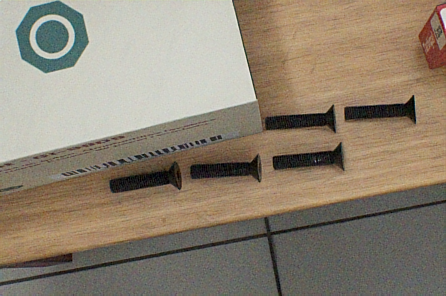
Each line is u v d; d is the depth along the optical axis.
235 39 0.758
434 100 0.937
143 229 0.939
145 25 0.762
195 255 1.555
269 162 0.939
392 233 1.543
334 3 0.949
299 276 1.544
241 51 0.757
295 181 0.937
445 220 1.541
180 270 1.554
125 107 0.757
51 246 0.942
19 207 0.946
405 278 1.536
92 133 0.757
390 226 1.544
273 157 0.930
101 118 0.757
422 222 1.542
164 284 1.553
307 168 0.937
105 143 0.785
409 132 0.936
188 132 0.832
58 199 0.945
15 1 0.768
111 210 0.942
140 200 0.942
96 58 0.761
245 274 1.549
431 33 0.883
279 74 0.946
